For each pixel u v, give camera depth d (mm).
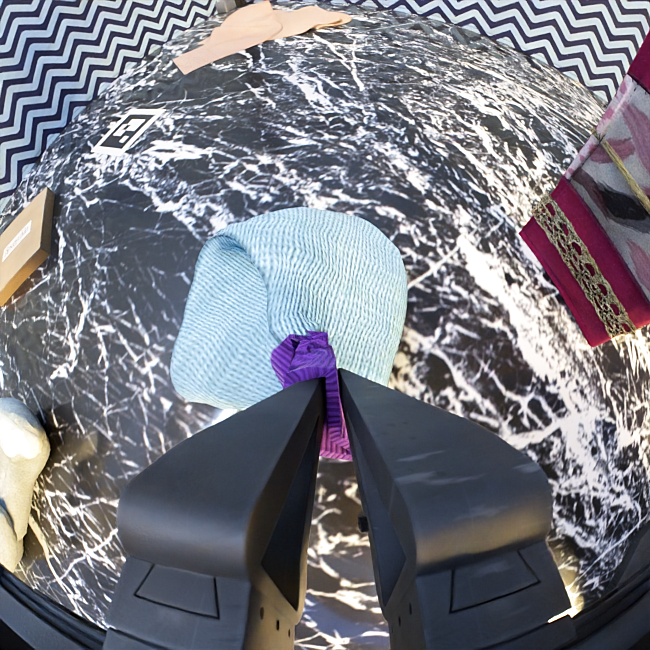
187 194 192
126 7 202
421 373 149
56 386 158
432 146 193
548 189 180
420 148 192
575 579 100
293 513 63
